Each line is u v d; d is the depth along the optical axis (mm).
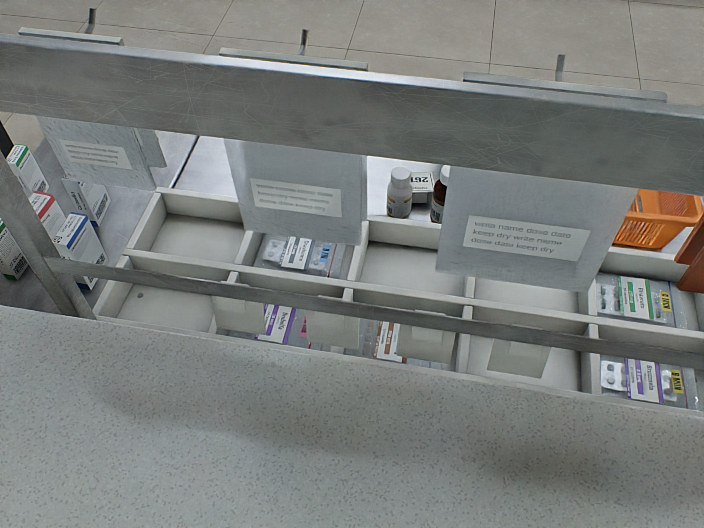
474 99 447
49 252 706
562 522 585
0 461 624
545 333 633
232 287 673
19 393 669
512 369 719
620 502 596
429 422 646
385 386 671
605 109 434
